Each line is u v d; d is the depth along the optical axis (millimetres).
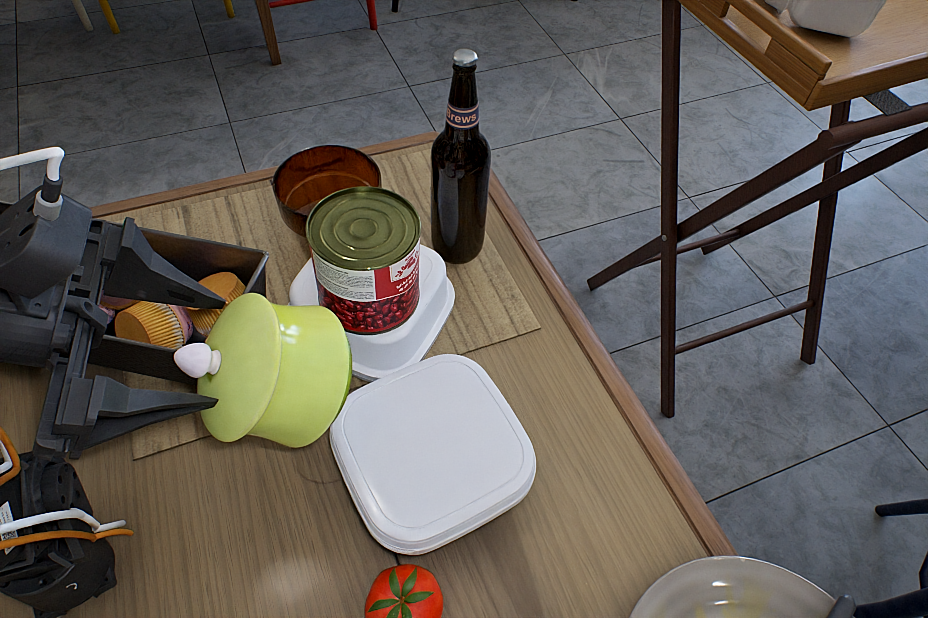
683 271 1742
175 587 510
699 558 539
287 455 579
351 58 2285
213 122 2043
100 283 432
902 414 1502
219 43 2308
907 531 1337
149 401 399
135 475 563
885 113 854
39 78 2142
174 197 769
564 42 2399
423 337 625
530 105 2161
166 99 2104
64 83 2132
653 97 2213
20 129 1986
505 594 516
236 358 430
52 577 457
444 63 2288
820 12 911
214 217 749
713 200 1915
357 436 518
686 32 2469
